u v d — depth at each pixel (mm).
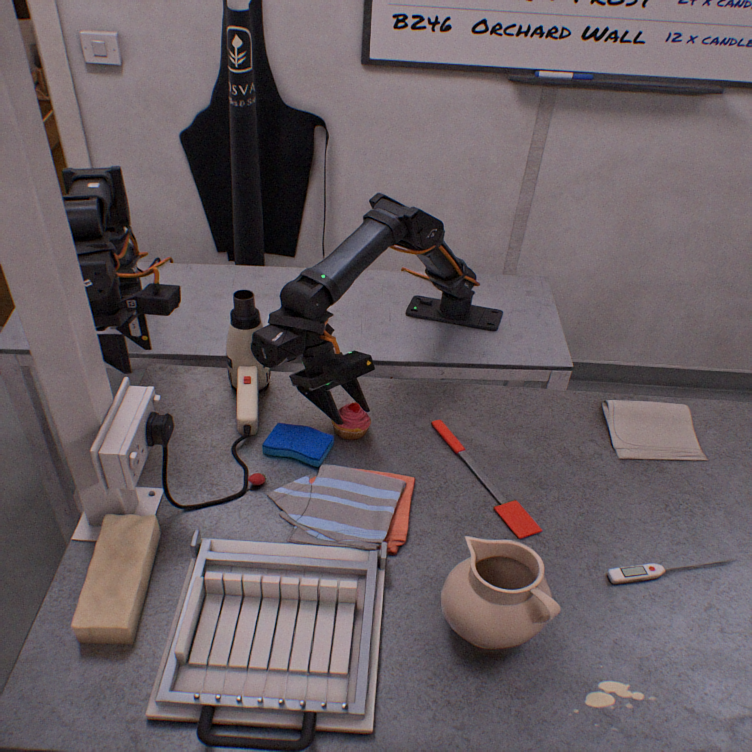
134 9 2106
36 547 2310
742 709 1135
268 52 2168
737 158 2320
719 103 2207
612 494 1427
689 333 2792
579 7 2031
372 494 1379
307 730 1045
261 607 1190
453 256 1581
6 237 914
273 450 1446
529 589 1082
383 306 1837
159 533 1295
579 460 1486
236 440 1464
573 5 2028
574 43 2095
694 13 2028
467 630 1126
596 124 2267
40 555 2290
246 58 2029
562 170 2373
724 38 2068
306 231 2570
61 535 2345
